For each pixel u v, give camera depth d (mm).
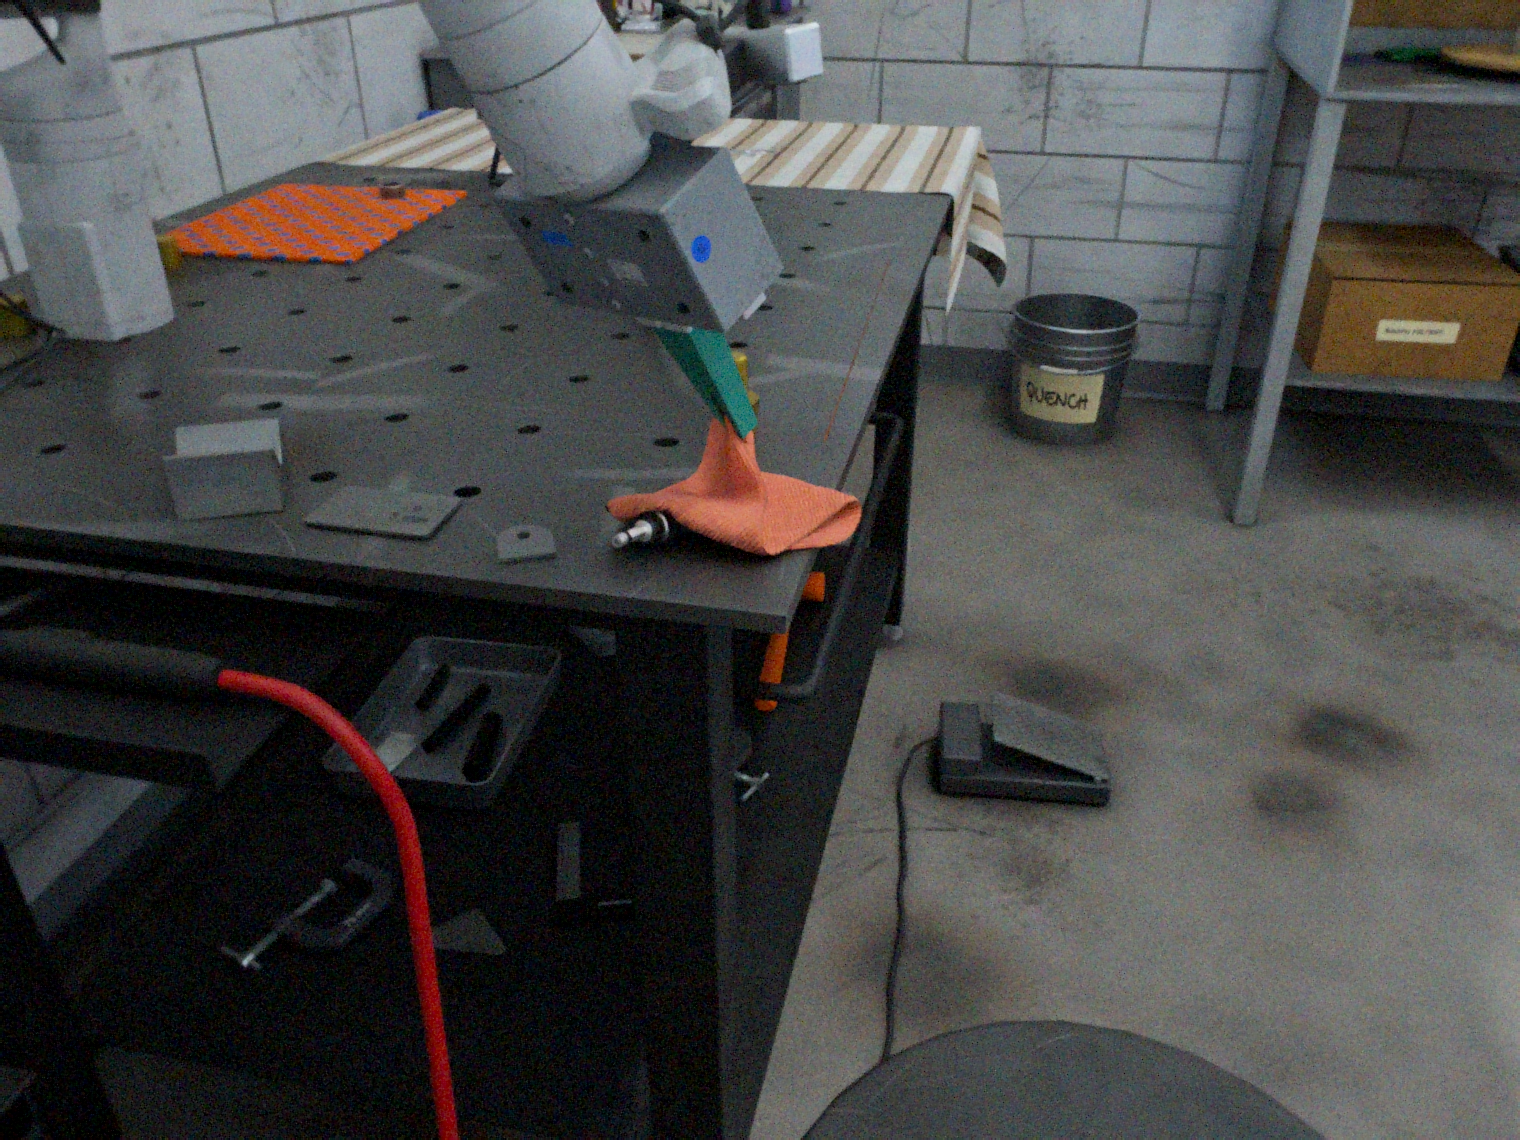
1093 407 2873
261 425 754
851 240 1278
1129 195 2953
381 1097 1144
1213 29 2743
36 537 725
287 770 1560
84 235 961
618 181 574
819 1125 646
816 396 899
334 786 1509
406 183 1513
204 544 702
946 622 2231
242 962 1266
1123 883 1656
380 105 2068
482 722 1604
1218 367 3050
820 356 973
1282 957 1543
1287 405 3112
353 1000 1242
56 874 1526
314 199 1422
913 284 1142
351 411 875
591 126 545
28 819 1479
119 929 1585
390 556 690
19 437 835
